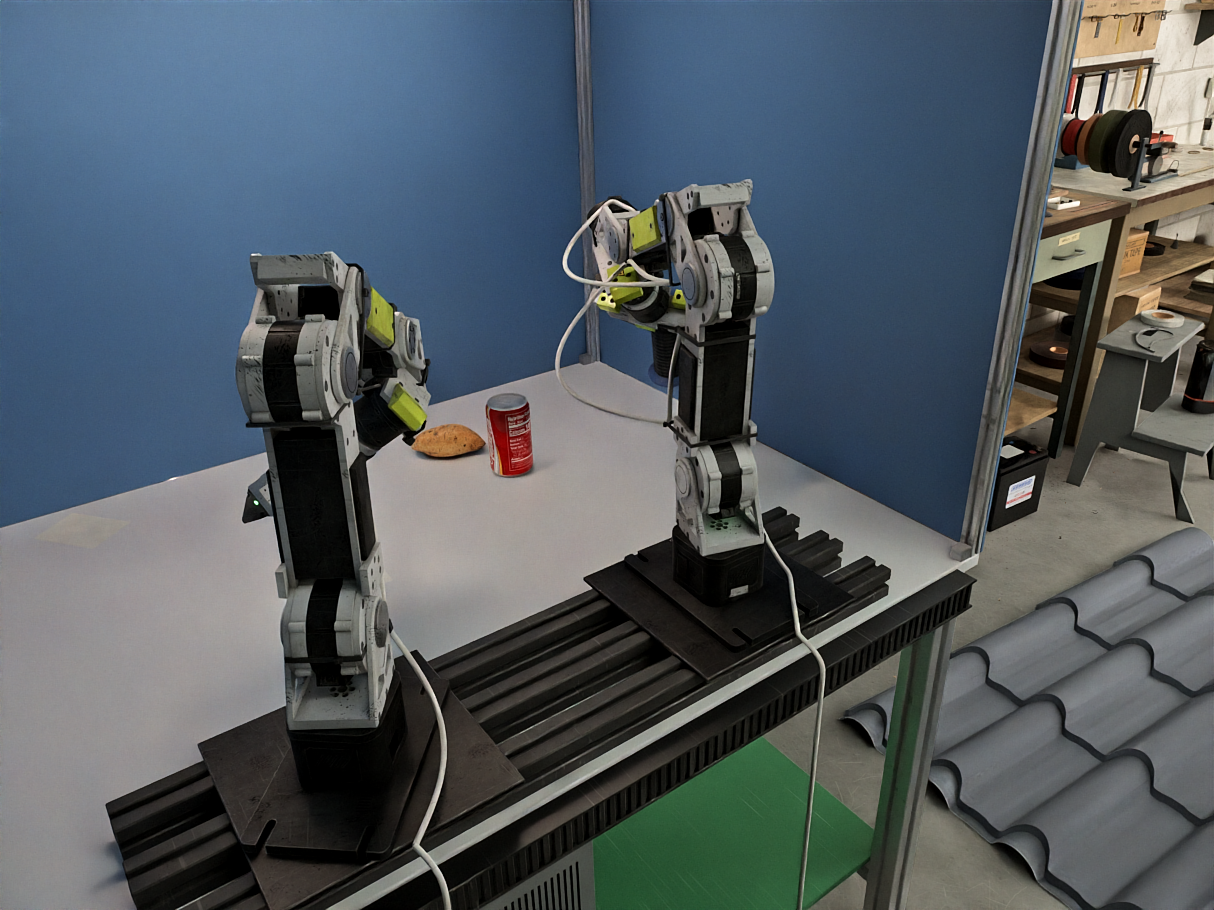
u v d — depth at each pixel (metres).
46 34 1.164
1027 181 1.008
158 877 0.758
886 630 1.089
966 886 1.715
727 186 0.900
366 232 1.500
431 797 0.818
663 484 1.406
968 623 2.403
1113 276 2.998
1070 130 3.025
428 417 1.639
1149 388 3.088
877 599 1.131
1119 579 2.495
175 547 1.276
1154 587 2.520
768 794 1.620
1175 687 2.169
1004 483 2.719
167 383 1.399
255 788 0.832
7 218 1.208
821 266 1.310
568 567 1.214
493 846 0.830
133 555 1.261
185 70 1.268
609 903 1.436
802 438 1.441
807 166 1.280
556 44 1.582
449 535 1.290
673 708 0.961
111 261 1.297
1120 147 2.883
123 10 1.203
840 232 1.265
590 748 0.907
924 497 1.275
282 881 0.745
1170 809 1.858
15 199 1.205
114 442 1.384
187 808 0.835
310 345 0.689
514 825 0.850
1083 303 2.955
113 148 1.250
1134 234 3.281
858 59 1.163
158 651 1.078
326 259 0.716
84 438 1.357
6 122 1.171
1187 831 1.811
